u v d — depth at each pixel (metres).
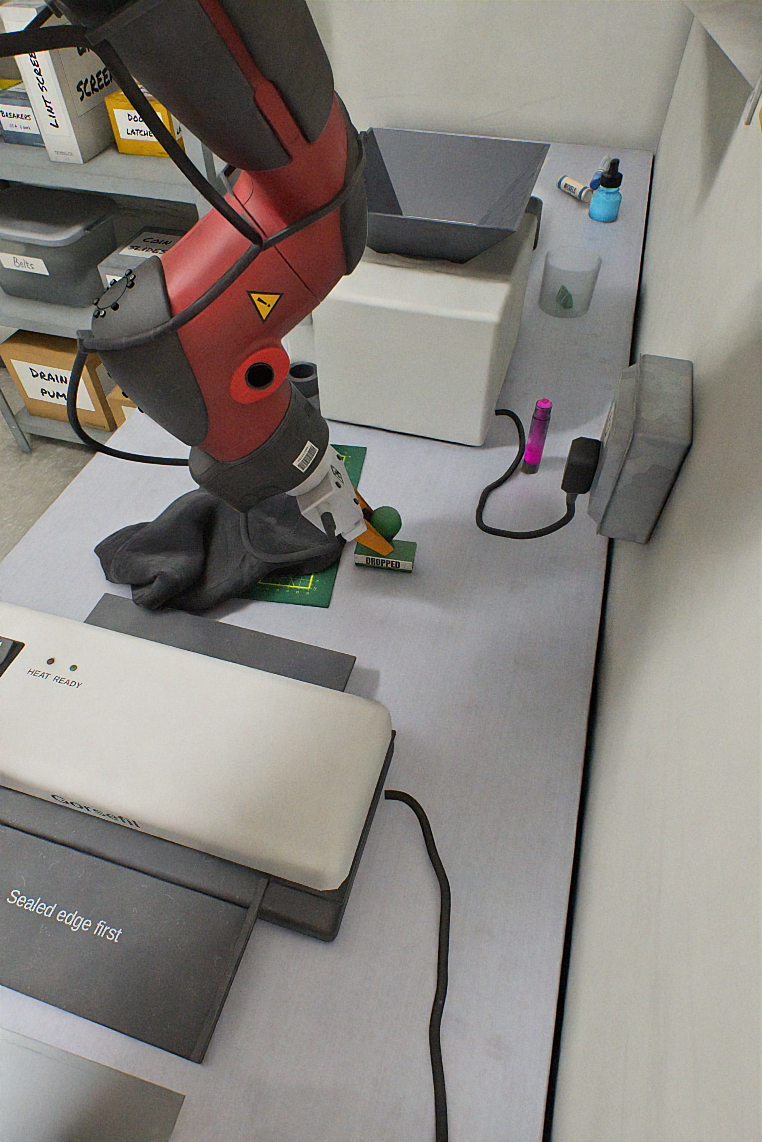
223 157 0.339
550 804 0.520
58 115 1.383
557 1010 0.461
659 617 0.424
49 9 0.266
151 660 0.507
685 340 0.557
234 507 0.539
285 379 0.494
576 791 0.526
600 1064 0.334
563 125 1.436
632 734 0.425
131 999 0.413
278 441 0.490
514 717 0.568
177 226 1.877
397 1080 0.411
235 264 0.382
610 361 0.911
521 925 0.465
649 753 0.374
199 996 0.414
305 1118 0.399
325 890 0.447
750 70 0.482
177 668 0.503
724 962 0.222
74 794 0.449
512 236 0.777
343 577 0.669
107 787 0.445
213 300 0.383
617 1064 0.308
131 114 1.421
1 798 0.496
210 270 0.402
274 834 0.423
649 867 0.327
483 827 0.509
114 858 0.469
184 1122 0.399
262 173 0.349
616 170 1.145
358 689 0.586
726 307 0.436
